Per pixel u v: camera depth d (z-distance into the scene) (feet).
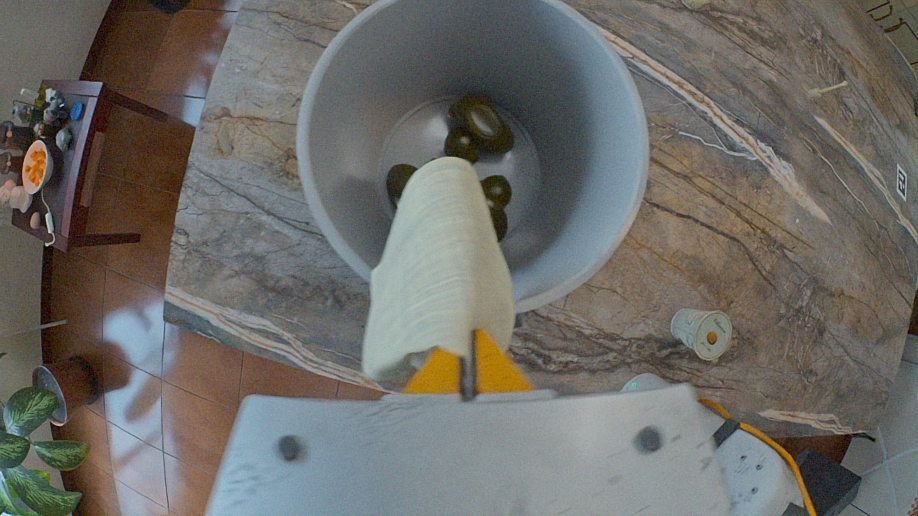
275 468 0.233
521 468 0.234
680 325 1.751
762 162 1.826
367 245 1.107
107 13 3.716
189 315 1.726
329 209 0.987
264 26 1.645
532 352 1.822
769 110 1.808
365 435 0.258
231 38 1.639
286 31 1.655
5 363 3.097
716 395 1.906
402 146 1.713
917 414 3.390
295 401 0.280
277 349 1.761
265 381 4.449
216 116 1.667
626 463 0.228
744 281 1.865
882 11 2.332
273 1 1.636
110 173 4.137
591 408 0.267
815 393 1.975
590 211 1.196
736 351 1.893
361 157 1.431
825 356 1.958
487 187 1.588
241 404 4.453
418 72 1.390
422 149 1.718
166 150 4.177
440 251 0.552
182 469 4.474
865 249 1.929
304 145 0.930
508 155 1.739
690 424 0.244
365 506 0.215
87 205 3.007
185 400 4.411
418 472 0.235
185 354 4.370
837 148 1.857
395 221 0.760
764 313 1.889
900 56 1.865
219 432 4.464
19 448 2.041
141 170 4.170
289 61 1.669
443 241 0.566
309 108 0.925
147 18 3.987
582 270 0.992
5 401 3.010
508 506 0.213
